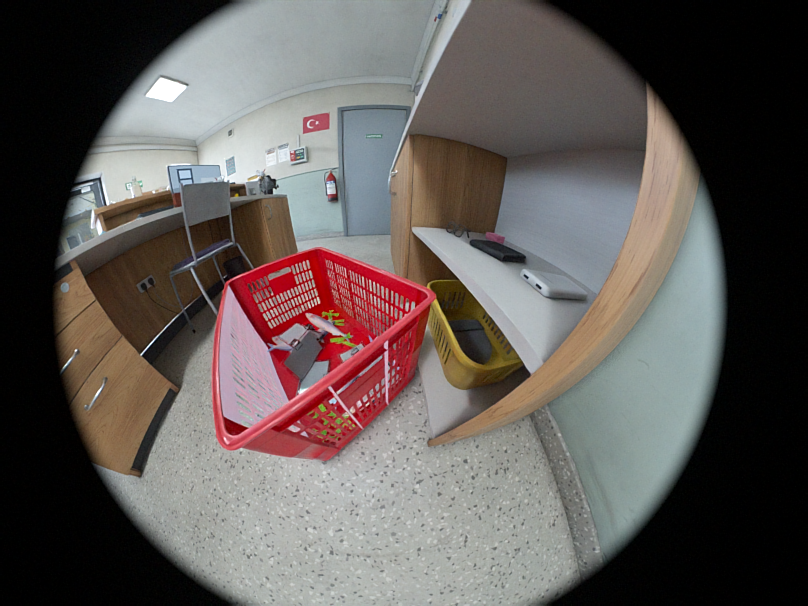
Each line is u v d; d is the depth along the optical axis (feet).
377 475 0.876
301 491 0.660
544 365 0.247
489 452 0.941
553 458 0.620
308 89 2.946
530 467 0.688
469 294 2.052
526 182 1.065
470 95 0.413
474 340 1.708
